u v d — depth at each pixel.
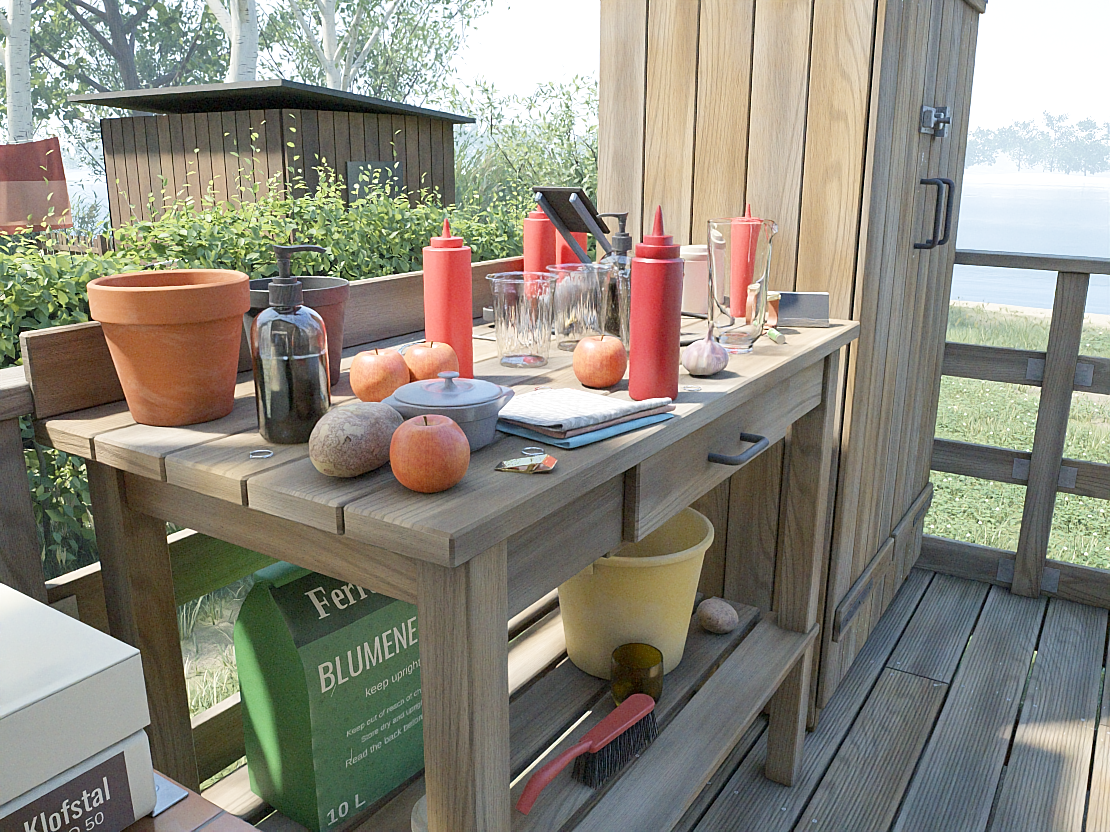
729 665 1.510
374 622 1.139
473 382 0.870
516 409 0.930
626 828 1.137
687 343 1.317
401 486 0.751
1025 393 6.791
